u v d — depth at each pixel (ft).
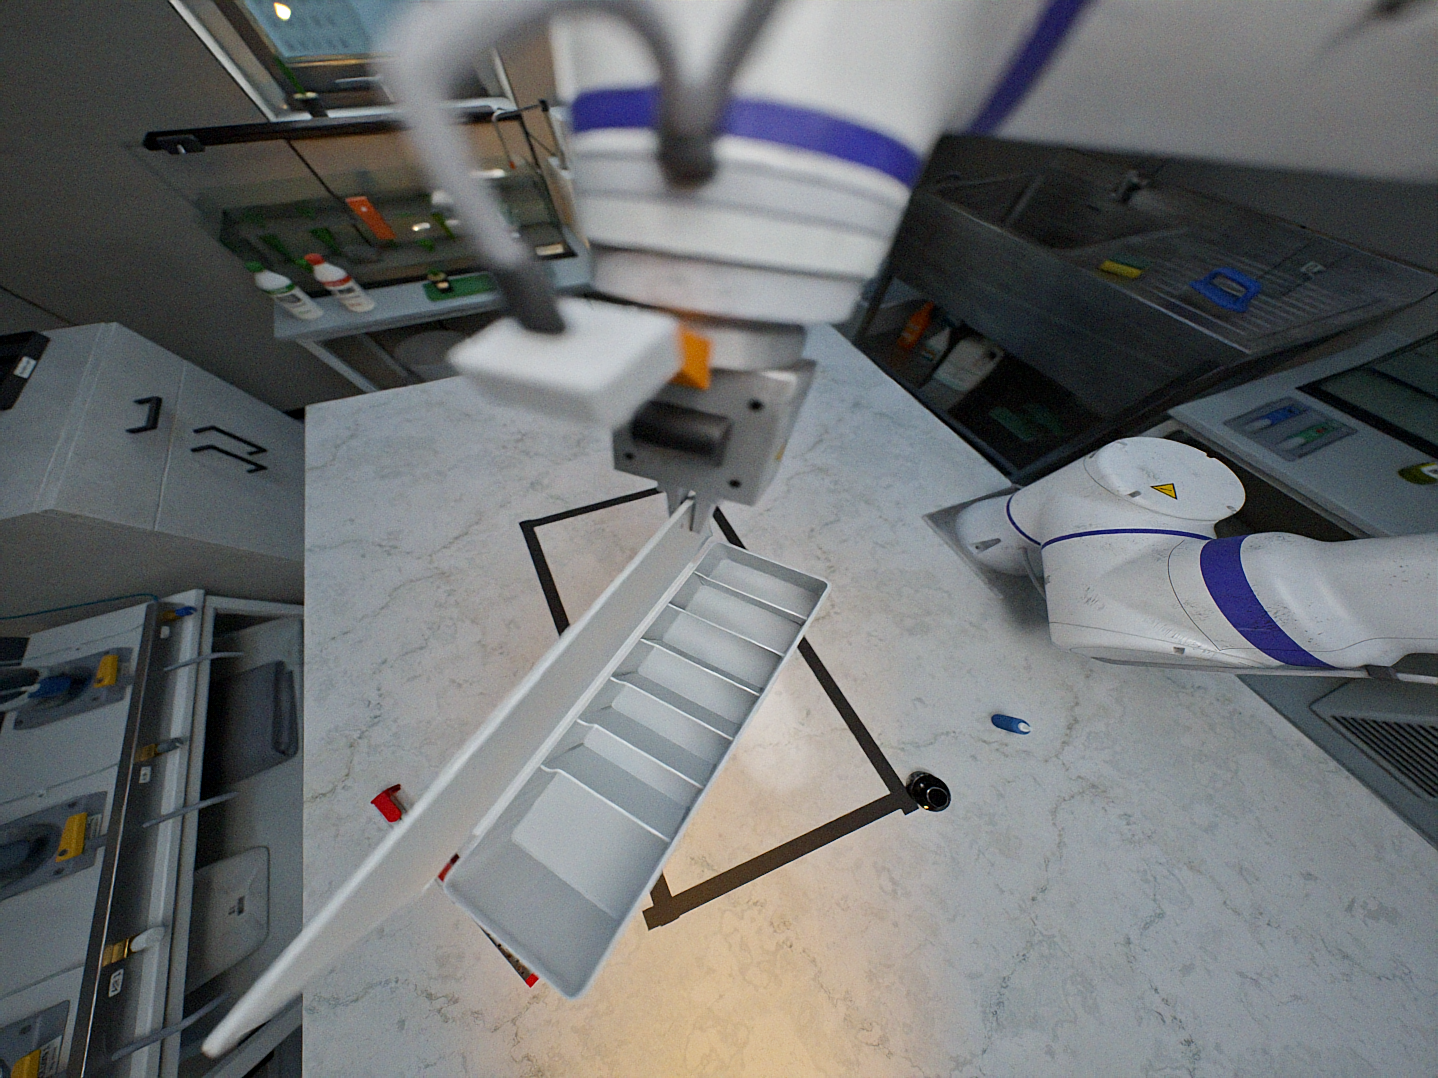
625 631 0.910
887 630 2.109
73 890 2.046
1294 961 1.473
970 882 1.577
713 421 0.524
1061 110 0.303
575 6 0.164
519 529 2.405
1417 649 0.958
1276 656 1.109
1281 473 2.801
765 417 0.515
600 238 0.358
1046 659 2.040
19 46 2.737
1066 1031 1.374
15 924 1.977
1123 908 1.543
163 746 2.277
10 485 2.129
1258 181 3.534
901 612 2.162
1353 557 1.010
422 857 0.646
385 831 1.636
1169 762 1.805
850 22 0.239
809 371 0.516
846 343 3.432
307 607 2.131
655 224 0.322
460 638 2.055
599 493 2.555
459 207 0.199
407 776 1.737
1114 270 3.375
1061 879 1.586
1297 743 1.853
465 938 1.474
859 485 2.618
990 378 5.888
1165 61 0.256
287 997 0.511
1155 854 1.631
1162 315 3.099
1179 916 1.533
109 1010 1.768
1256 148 0.312
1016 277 3.865
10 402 2.430
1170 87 0.271
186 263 4.044
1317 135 0.288
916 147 0.321
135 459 2.560
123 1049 1.732
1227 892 1.572
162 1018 1.852
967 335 6.450
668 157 0.266
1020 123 0.326
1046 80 0.281
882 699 1.929
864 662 2.020
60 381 2.565
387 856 0.542
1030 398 5.667
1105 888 1.573
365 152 3.770
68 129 3.099
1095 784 1.757
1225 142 0.310
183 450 2.886
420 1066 1.314
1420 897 1.572
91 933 1.857
